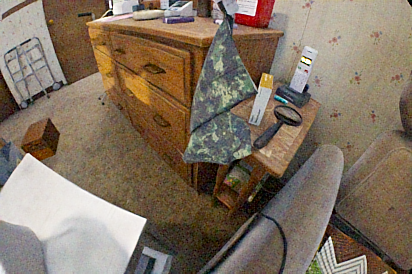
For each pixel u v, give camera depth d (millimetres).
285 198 351
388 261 262
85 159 986
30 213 182
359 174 275
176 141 608
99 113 1345
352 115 469
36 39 1155
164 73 425
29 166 248
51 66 1514
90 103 1457
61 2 1056
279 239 222
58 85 1663
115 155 1033
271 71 653
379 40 270
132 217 217
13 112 1324
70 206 211
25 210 182
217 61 242
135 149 1081
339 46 393
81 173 907
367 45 313
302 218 231
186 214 800
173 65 379
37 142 834
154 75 476
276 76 648
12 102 1259
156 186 902
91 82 1792
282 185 937
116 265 165
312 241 198
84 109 1385
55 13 1086
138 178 928
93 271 151
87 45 1655
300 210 250
